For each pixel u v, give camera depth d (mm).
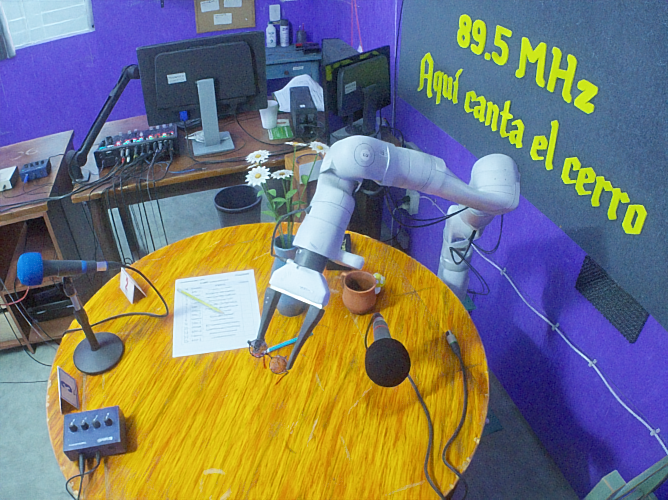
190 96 1796
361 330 1142
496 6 1411
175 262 1333
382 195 2156
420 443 900
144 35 3016
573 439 1493
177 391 984
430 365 1058
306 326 752
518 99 1439
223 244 1404
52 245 1976
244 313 1179
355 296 1137
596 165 1186
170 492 796
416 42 1975
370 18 2421
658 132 960
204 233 1447
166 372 1023
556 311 1505
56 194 1777
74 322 1130
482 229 1227
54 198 1614
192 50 1684
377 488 823
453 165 1968
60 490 1451
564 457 1551
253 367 1046
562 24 1163
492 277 1851
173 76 1720
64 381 933
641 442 1178
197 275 1291
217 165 1805
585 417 1422
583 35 1103
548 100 1308
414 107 2135
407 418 947
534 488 1531
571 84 1196
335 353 1084
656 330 1098
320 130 2072
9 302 1778
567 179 1303
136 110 3321
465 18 1584
